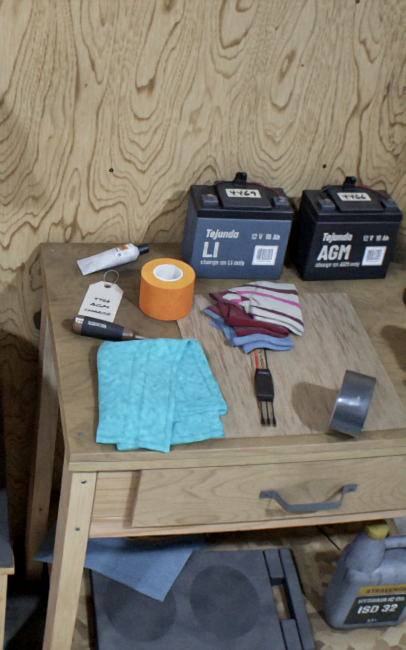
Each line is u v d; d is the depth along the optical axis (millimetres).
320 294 1725
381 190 1761
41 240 1843
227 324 1610
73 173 1766
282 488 1467
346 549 1856
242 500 1476
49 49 1630
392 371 1552
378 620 1874
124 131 1723
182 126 1721
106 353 1531
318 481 1464
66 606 1633
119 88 1676
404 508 1546
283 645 1830
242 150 1753
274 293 1693
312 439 1419
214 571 1995
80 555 1553
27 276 1888
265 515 1501
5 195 1785
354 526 2135
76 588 1605
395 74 1674
